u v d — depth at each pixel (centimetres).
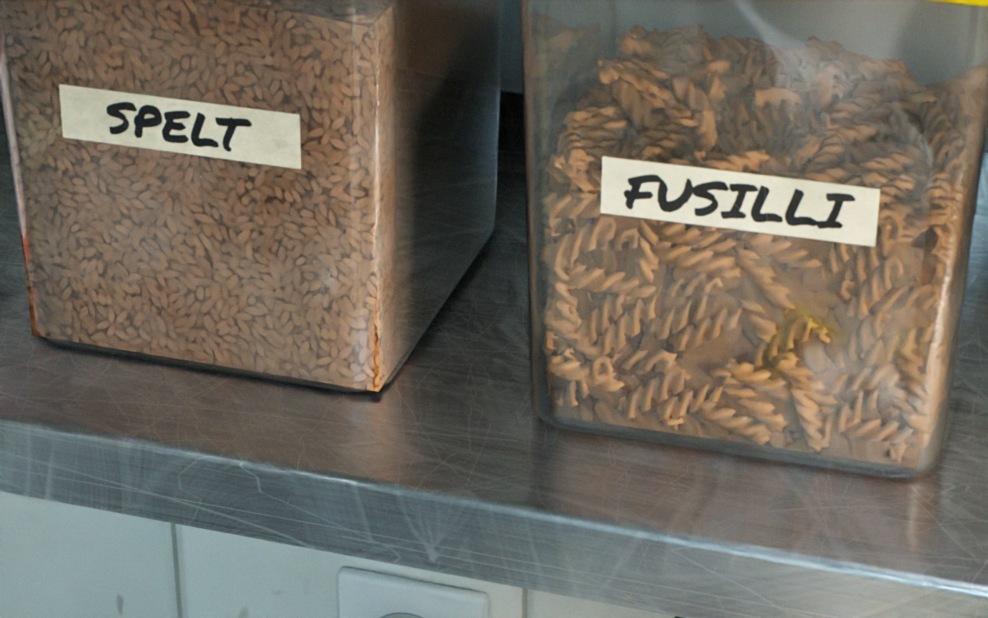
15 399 108.1
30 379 109.4
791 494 100.0
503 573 101.8
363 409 106.4
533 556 100.9
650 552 98.8
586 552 99.9
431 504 101.4
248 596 147.4
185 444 104.8
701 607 99.3
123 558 149.3
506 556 101.4
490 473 102.1
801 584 97.1
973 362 107.4
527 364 108.7
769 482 100.8
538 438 104.0
